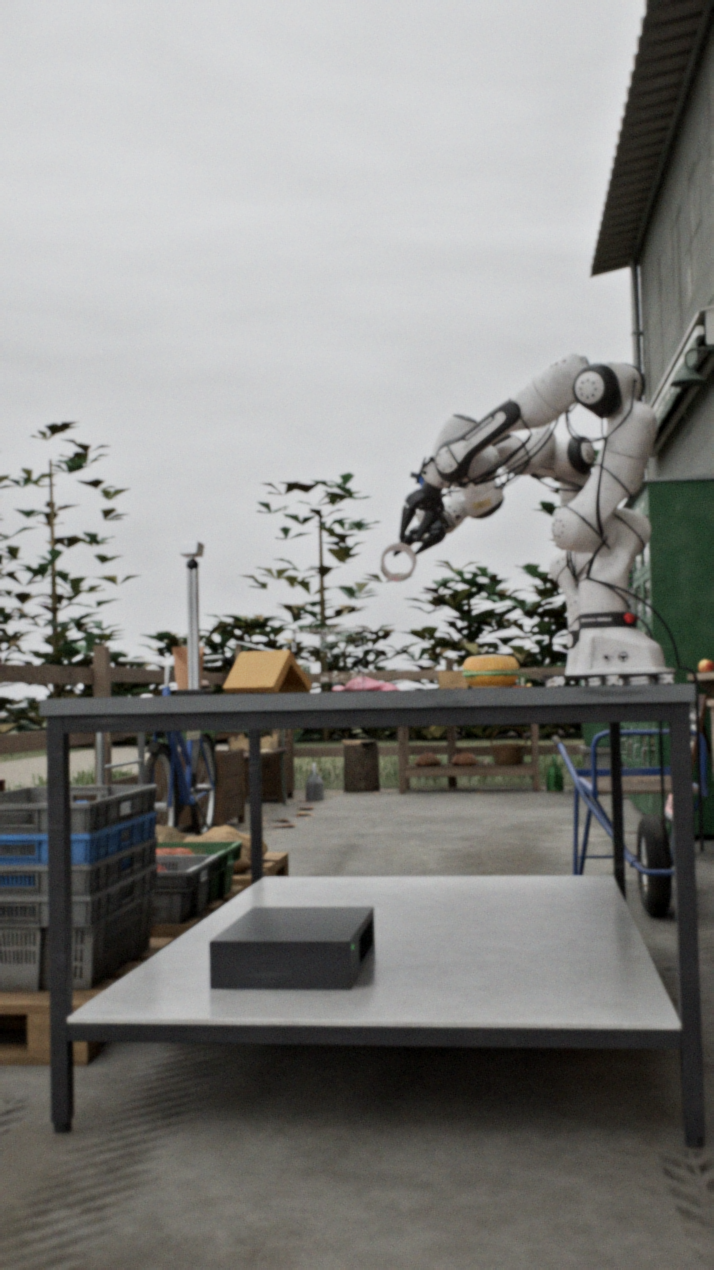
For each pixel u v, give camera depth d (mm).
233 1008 2540
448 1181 2206
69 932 2530
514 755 10663
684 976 2350
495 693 2409
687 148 8291
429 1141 2404
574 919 3430
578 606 3633
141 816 3500
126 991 2709
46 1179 2259
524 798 9906
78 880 3082
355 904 3756
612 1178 2202
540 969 2828
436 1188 2176
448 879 4211
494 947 3082
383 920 3482
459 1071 2842
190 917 4095
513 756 10663
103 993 2696
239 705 2474
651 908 4625
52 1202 2155
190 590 2528
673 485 7004
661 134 8720
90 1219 2080
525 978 2744
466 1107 2595
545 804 9351
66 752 2543
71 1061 2520
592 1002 2521
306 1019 2441
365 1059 2952
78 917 3079
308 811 9235
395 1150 2361
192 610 2530
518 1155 2321
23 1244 1989
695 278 8116
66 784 2537
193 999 2624
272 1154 2356
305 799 10296
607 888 3945
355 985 2715
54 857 2520
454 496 3364
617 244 10801
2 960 3112
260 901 3852
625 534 2851
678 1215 2042
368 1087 2742
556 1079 2767
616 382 2717
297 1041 2440
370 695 2441
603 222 10191
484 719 2420
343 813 9018
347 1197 2146
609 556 2876
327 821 8479
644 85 7916
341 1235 1996
